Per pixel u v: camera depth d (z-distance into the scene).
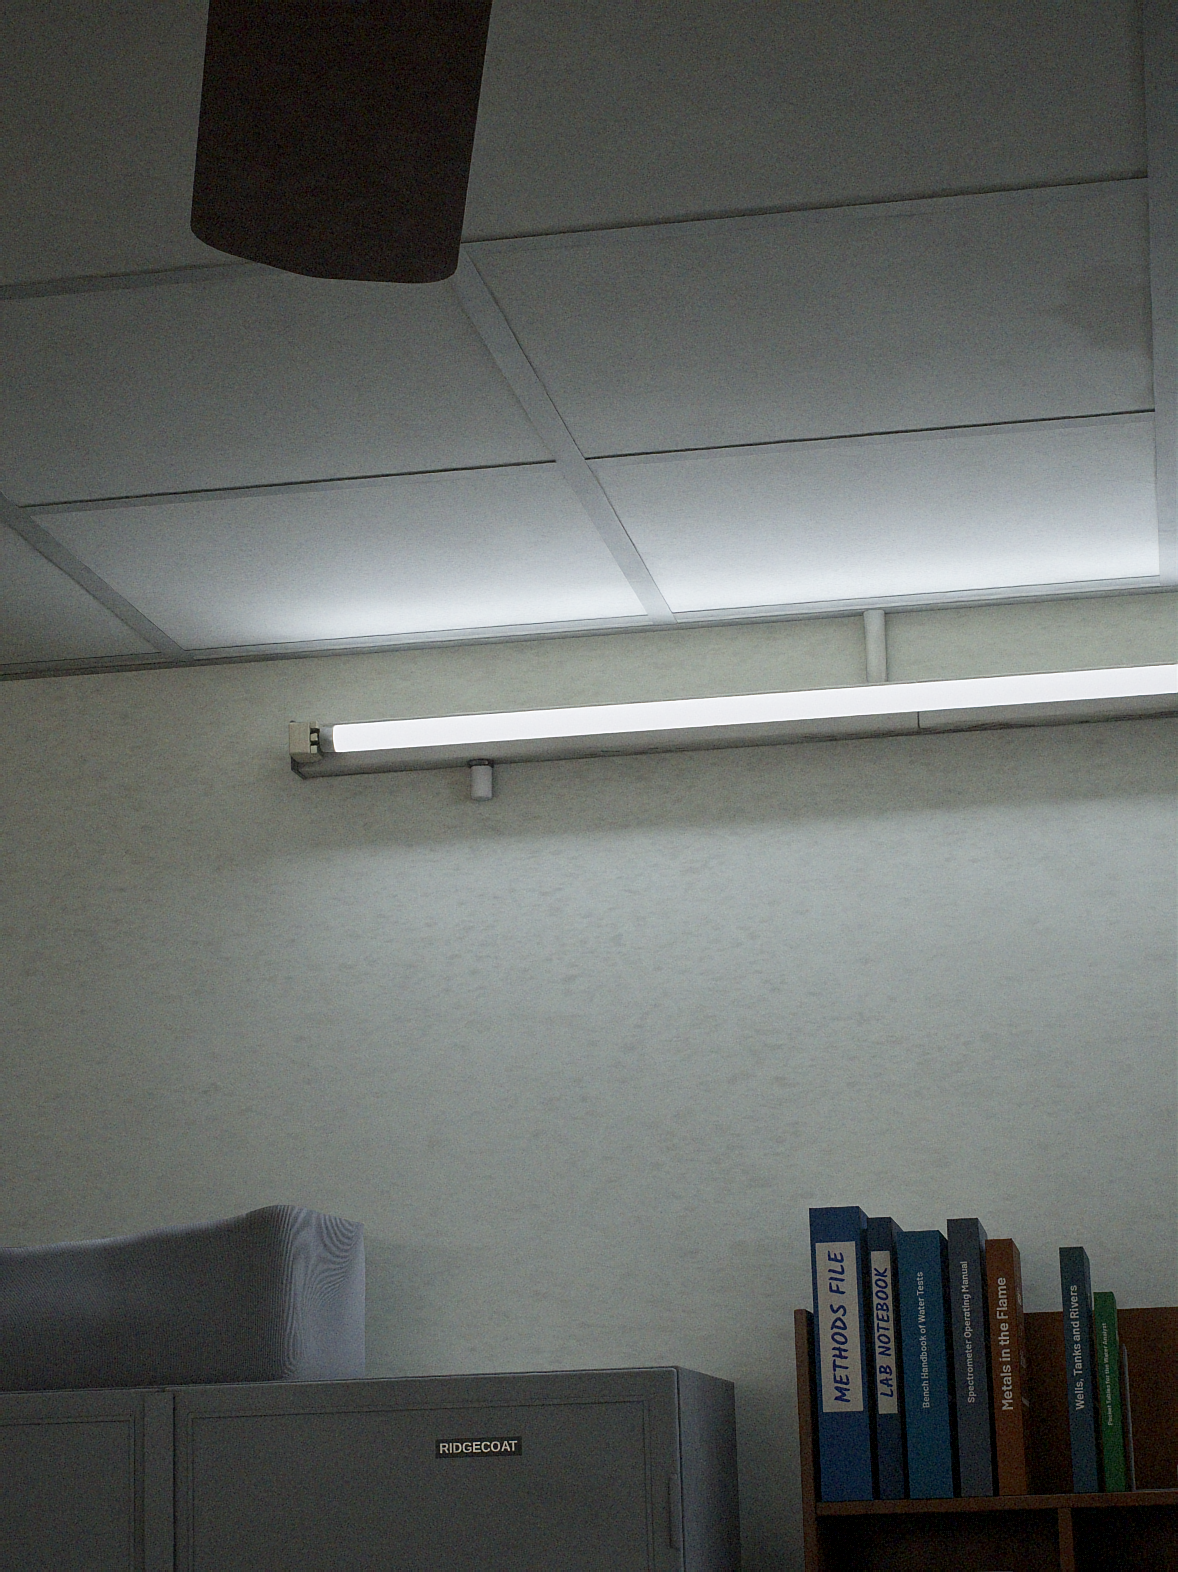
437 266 1.604
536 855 3.348
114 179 2.225
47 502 2.906
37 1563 2.883
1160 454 2.866
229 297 2.443
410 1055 3.327
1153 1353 3.136
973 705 3.236
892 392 2.692
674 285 2.446
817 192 2.285
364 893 3.371
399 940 3.354
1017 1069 3.220
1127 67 2.103
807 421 2.756
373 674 3.418
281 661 3.439
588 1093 3.288
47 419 2.693
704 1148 3.256
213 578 3.150
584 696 3.374
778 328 2.540
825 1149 3.236
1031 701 3.227
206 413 2.691
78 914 3.420
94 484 2.861
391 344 2.549
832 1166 3.231
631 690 3.367
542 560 3.125
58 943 3.417
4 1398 2.919
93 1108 3.373
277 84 1.429
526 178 2.246
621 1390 2.827
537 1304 3.253
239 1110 3.346
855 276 2.440
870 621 3.315
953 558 3.160
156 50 2.036
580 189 2.267
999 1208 3.195
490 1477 2.831
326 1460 2.858
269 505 2.934
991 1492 2.951
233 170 1.524
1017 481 2.933
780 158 2.226
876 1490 3.006
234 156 1.508
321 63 1.404
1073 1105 3.203
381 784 3.392
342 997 3.352
